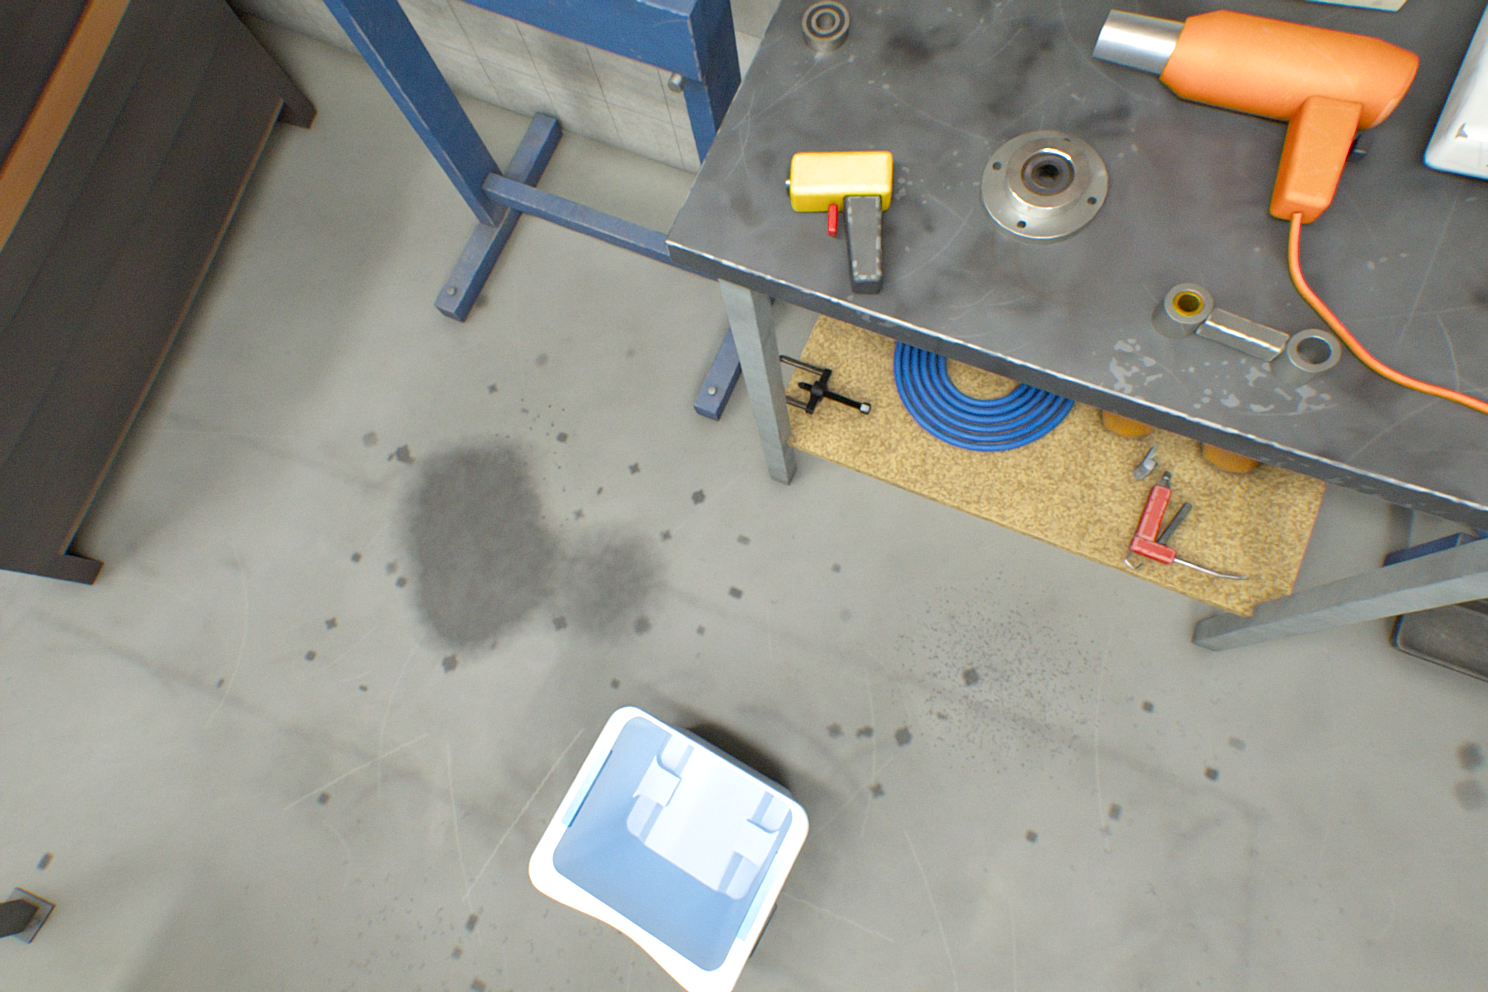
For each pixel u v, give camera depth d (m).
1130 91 0.866
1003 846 1.530
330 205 2.008
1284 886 1.480
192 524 1.838
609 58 1.691
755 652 1.656
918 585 1.658
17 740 1.755
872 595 1.661
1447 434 0.755
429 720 1.685
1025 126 0.868
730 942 1.302
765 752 1.607
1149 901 1.490
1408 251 0.798
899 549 1.679
